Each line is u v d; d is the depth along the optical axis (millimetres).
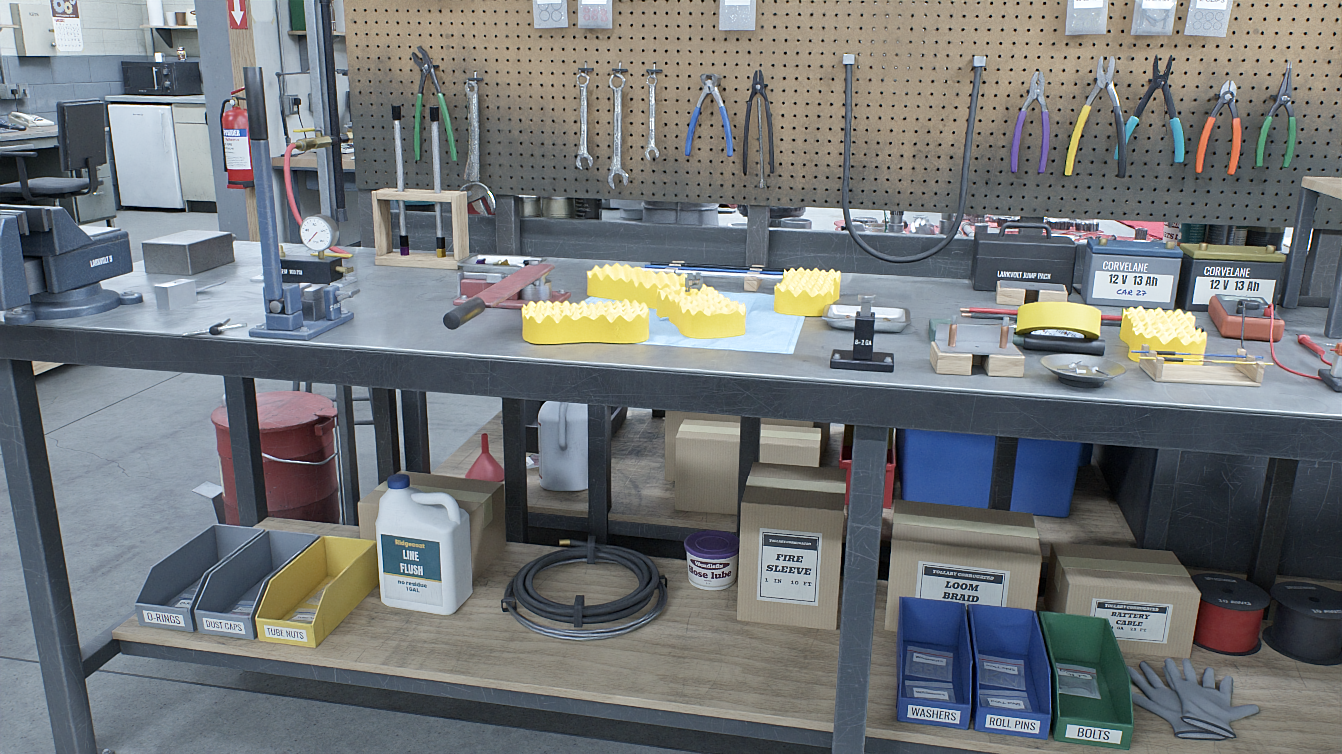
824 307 1797
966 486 2744
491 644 2060
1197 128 2118
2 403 1814
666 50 2329
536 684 1933
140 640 2078
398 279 2060
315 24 2399
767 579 2123
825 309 1779
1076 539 2613
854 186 2278
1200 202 2156
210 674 2350
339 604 2118
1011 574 2041
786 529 2086
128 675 2347
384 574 2164
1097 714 1863
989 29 2192
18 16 7588
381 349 1596
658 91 2301
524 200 2523
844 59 2183
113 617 2576
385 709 2239
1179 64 2092
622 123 2336
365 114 2443
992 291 2039
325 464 2877
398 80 2405
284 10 5669
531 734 2162
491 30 2333
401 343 1617
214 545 2329
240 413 2480
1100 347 1600
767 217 2341
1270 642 2106
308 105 5969
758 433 2488
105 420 3913
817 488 2155
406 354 1590
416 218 2558
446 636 2086
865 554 1588
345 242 6493
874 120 2232
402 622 2134
